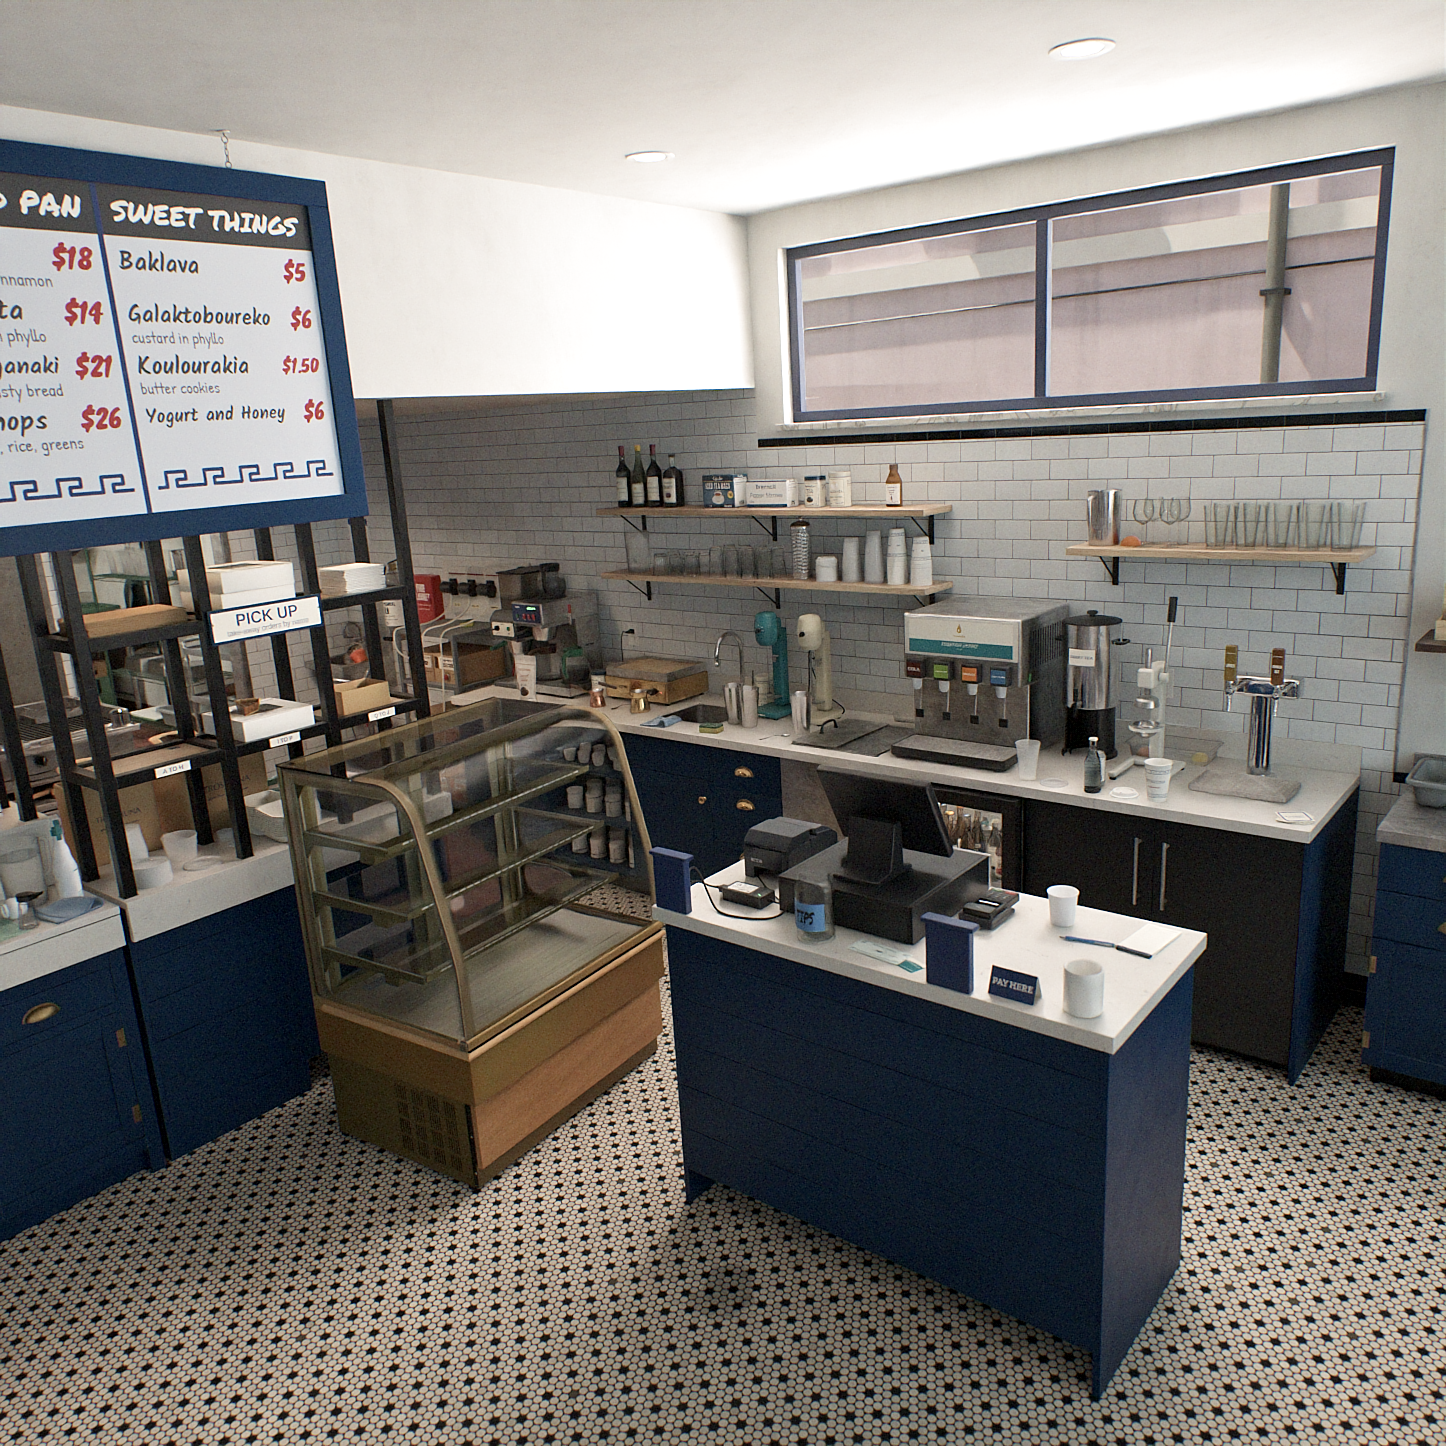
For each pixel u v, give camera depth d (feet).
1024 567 15.690
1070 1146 8.551
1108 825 13.443
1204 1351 9.306
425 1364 9.637
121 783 11.662
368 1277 10.678
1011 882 14.162
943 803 14.523
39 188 9.746
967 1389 9.079
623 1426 8.927
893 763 15.091
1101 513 14.235
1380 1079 12.730
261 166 11.445
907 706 17.261
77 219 9.997
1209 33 9.684
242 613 12.390
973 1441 8.620
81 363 10.153
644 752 17.888
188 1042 12.579
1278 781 13.291
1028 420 15.184
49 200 9.814
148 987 12.167
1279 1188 11.149
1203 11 9.116
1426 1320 9.483
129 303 10.401
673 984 10.855
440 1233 11.211
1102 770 13.649
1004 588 15.942
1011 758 14.498
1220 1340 9.405
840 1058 9.765
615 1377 9.392
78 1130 11.773
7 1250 11.333
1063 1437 8.609
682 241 16.147
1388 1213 10.728
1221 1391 8.925
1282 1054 12.789
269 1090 13.408
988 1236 9.221
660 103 10.821
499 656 22.594
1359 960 14.162
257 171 11.420
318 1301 10.416
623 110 10.986
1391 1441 8.420
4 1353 10.024
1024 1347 9.450
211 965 12.680
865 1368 9.335
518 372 14.200
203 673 29.103
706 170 13.828
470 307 13.546
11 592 20.654
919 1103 9.346
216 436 11.149
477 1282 10.534
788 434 17.557
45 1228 11.624
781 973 9.962
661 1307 10.107
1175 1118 9.623
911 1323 9.767
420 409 19.127
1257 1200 11.002
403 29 8.467
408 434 23.166
